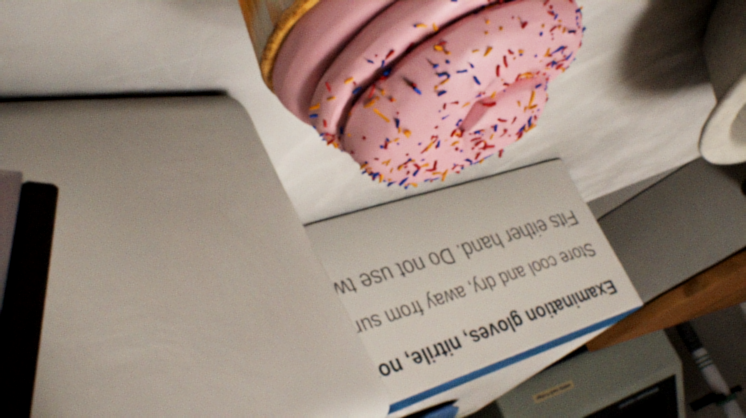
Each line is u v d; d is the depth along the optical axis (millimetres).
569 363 2386
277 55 187
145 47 233
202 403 214
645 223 1507
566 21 186
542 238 439
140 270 221
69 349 203
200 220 238
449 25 177
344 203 390
